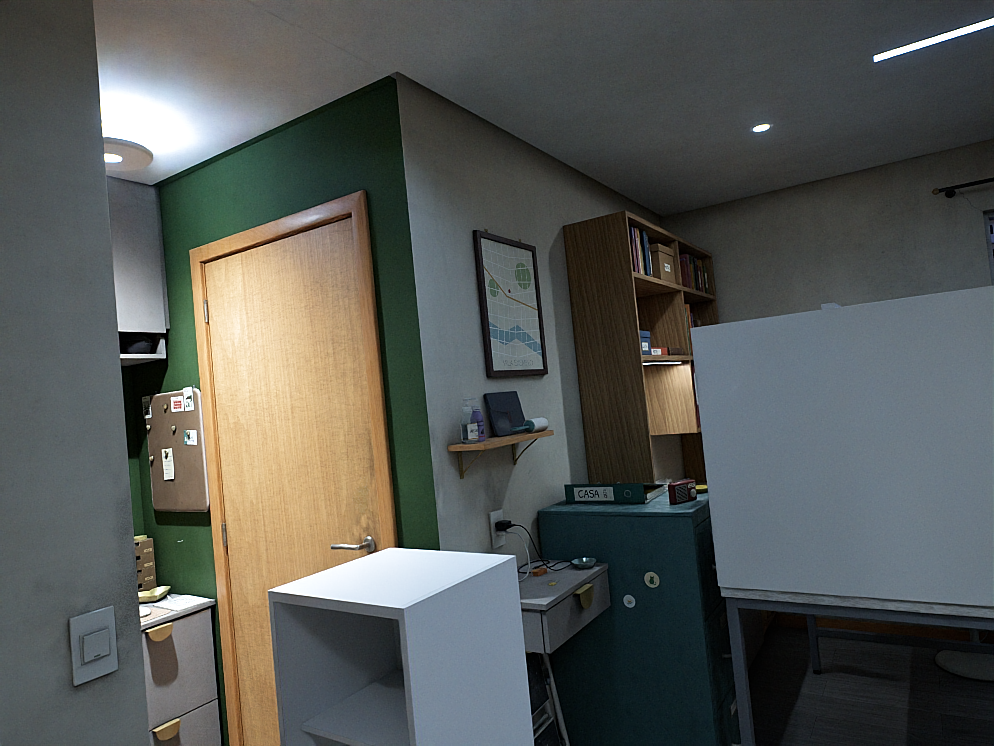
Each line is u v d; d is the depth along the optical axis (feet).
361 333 7.040
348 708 5.530
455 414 6.959
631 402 9.087
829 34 6.642
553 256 9.265
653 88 7.471
